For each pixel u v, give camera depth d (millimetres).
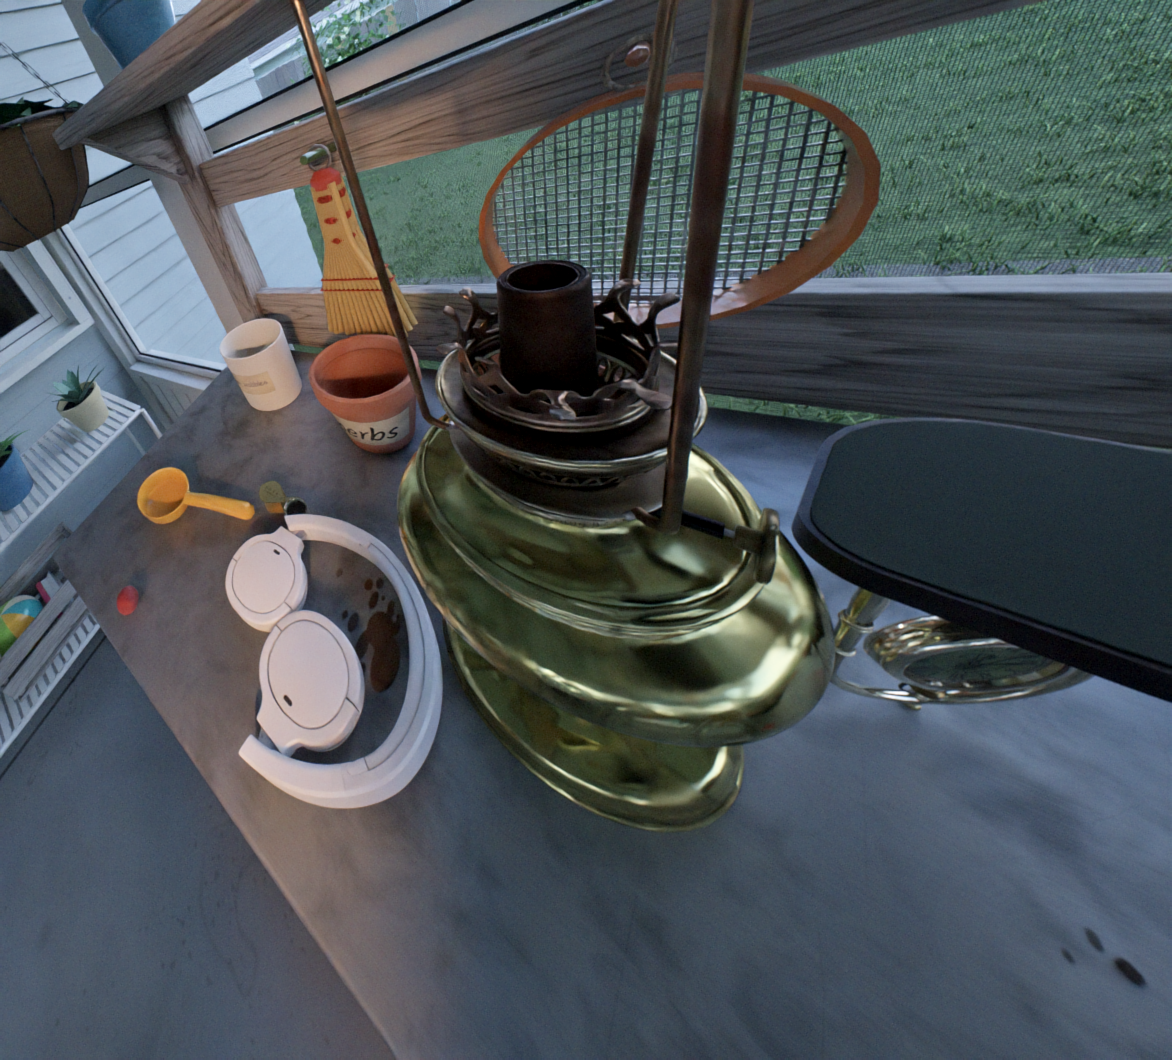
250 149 483
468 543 159
